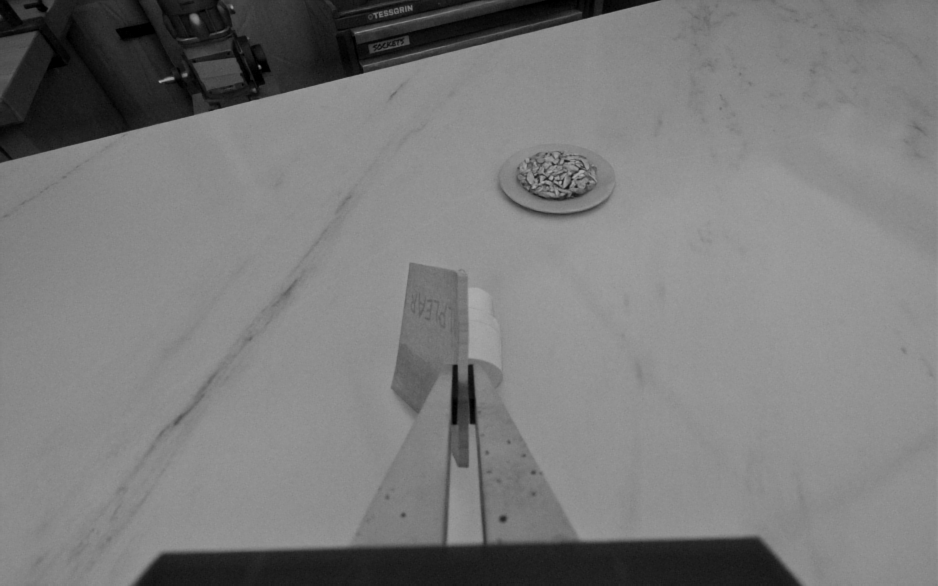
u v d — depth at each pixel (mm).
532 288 295
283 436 238
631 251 312
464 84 494
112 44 1183
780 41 517
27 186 412
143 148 444
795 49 501
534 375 253
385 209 358
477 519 206
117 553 206
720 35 538
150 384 264
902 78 445
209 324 291
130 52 1209
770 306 274
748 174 360
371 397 250
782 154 375
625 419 233
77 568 203
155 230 358
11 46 730
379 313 289
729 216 329
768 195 342
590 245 318
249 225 355
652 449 222
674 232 321
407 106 468
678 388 242
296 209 365
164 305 305
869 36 512
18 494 226
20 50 715
